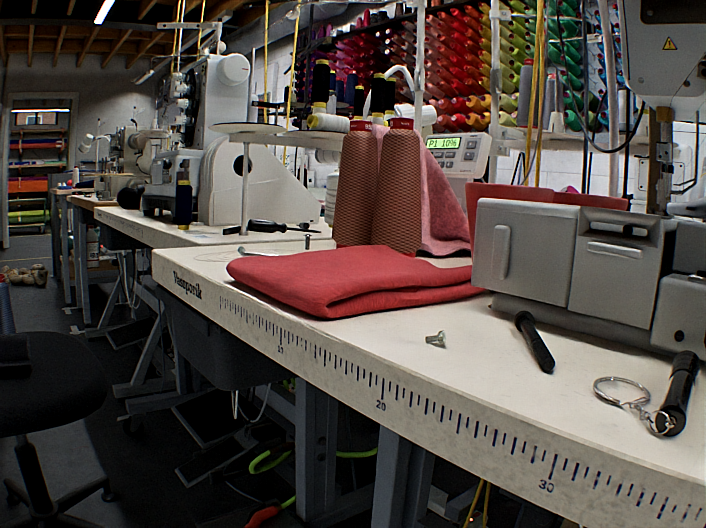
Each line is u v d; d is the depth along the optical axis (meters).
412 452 0.618
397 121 0.535
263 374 0.487
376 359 0.242
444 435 0.208
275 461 1.071
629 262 0.253
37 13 3.272
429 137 0.847
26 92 4.946
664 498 0.125
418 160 0.542
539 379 0.213
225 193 0.869
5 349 0.673
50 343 0.878
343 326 0.291
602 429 0.160
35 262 4.300
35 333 0.929
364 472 1.359
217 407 1.296
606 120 1.886
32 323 2.417
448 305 0.355
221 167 0.857
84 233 2.387
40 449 1.219
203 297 0.424
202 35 3.887
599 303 0.271
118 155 1.850
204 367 0.489
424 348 0.257
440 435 0.210
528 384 0.208
